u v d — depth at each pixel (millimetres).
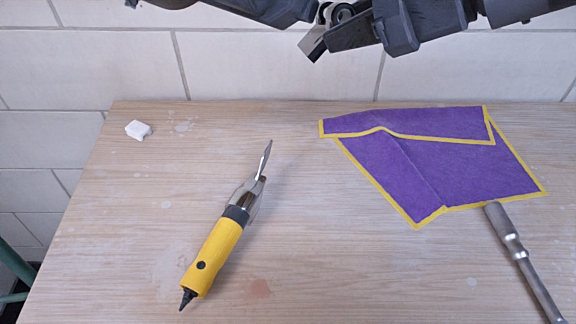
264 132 795
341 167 738
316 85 850
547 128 805
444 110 824
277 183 714
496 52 789
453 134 787
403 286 592
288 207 681
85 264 613
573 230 655
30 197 1152
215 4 325
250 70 821
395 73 827
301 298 580
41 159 1029
